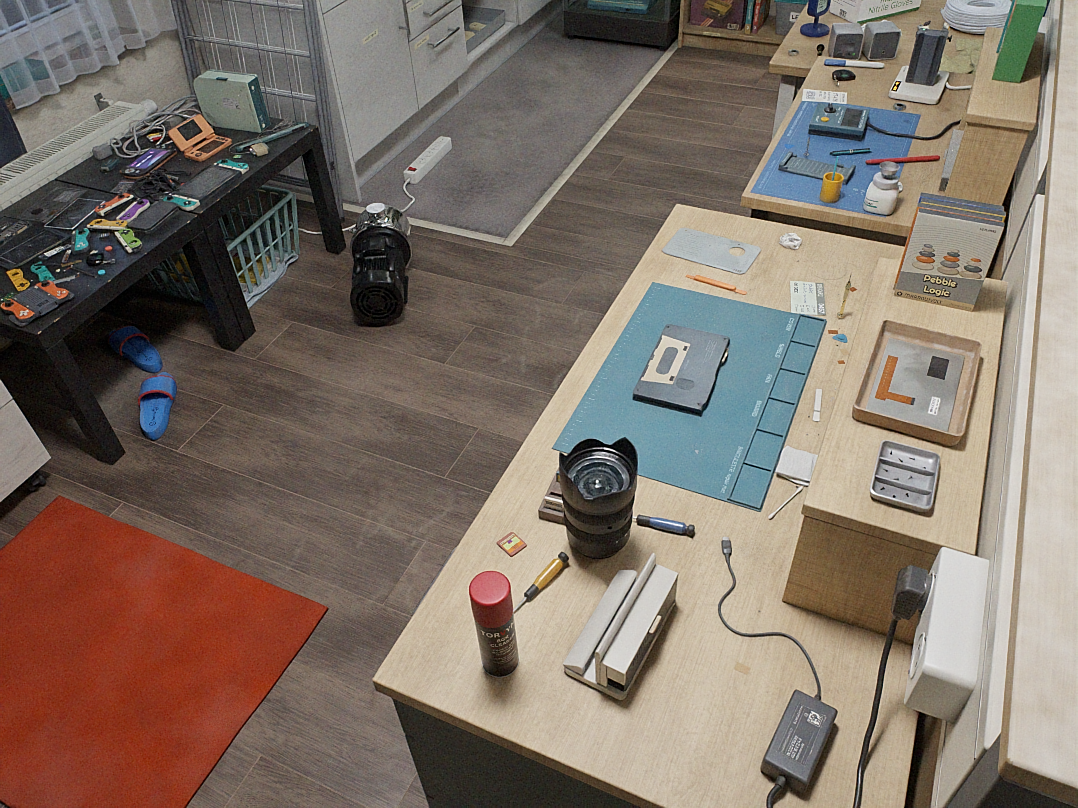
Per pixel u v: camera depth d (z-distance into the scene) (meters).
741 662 0.968
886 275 1.180
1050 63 1.480
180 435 2.350
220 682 1.799
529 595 1.033
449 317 2.674
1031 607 0.652
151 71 2.903
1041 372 0.838
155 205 2.327
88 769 1.678
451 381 2.457
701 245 1.568
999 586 0.737
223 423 2.377
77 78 2.663
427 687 0.964
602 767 0.889
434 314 2.689
